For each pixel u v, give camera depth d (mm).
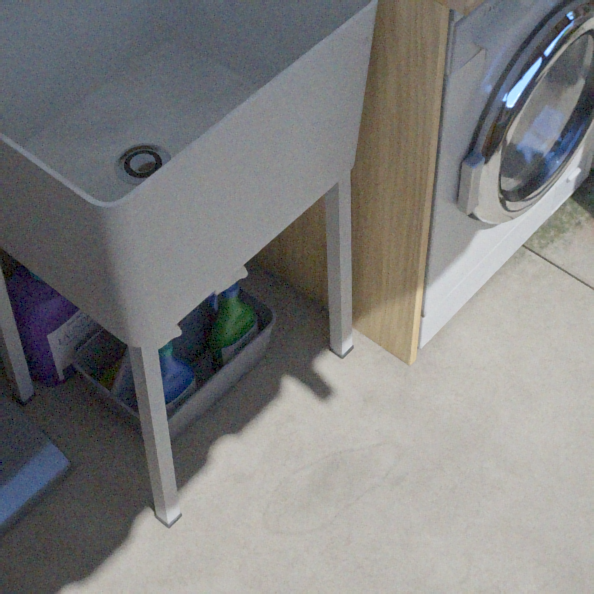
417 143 1976
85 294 1785
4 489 2214
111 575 2178
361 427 2355
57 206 1621
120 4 2033
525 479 2280
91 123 2051
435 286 2311
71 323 2327
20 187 1672
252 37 2019
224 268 1852
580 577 2159
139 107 2071
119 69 2112
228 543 2214
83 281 1752
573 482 2274
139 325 1758
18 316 2266
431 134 1938
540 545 2199
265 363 2447
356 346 2467
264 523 2237
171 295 1767
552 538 2206
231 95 2084
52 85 2004
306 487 2280
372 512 2246
